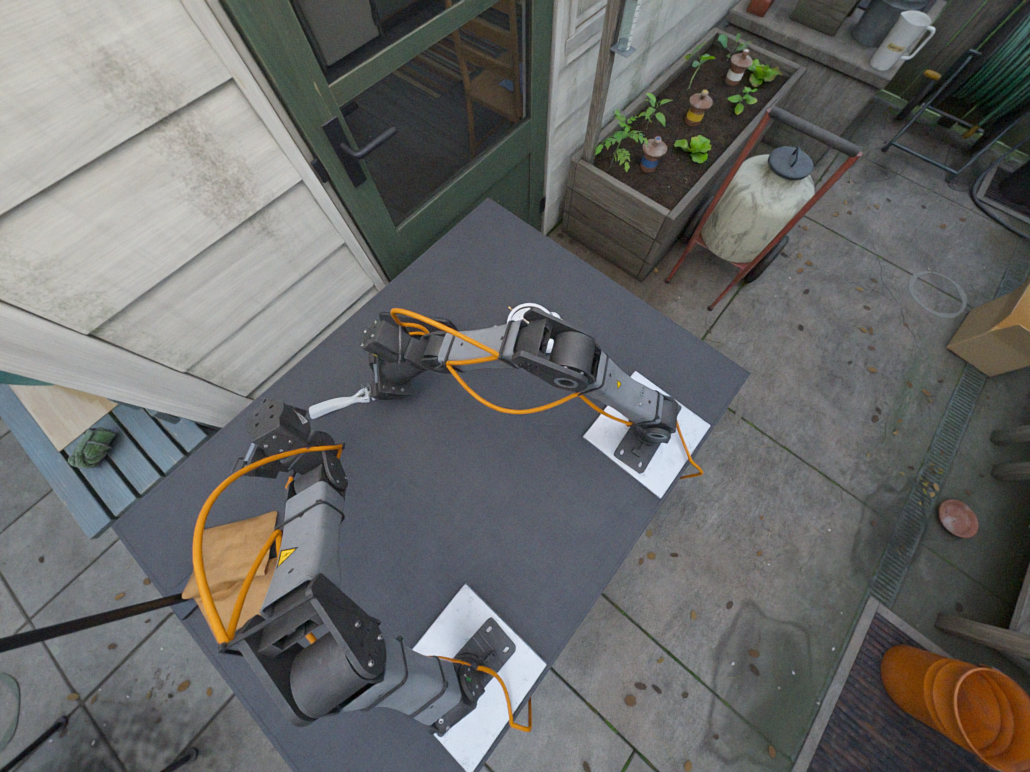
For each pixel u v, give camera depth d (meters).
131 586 1.329
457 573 0.694
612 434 0.773
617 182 1.458
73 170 0.500
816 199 1.042
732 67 1.688
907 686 1.152
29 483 1.452
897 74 2.163
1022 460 1.505
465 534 0.717
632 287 1.784
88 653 1.258
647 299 1.760
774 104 1.625
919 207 1.972
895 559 1.374
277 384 0.822
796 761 1.164
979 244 1.889
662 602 1.322
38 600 1.311
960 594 1.334
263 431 0.480
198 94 0.551
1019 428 1.455
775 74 1.690
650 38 1.486
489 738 0.598
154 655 1.258
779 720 1.205
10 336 0.551
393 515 0.729
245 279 0.792
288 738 0.607
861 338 1.696
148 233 0.611
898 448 1.520
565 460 0.768
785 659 1.264
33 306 0.555
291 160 0.711
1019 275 1.828
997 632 1.138
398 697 0.421
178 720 1.197
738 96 1.613
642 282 1.793
